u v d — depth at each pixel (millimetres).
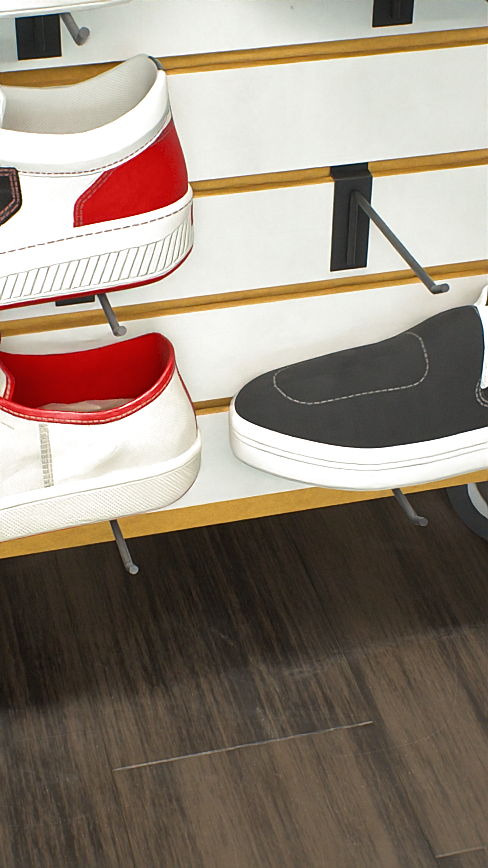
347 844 1000
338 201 940
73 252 802
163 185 808
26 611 1176
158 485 910
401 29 891
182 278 945
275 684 1116
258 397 935
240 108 893
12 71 846
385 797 1032
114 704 1099
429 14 890
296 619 1171
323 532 1254
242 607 1181
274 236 945
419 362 935
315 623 1168
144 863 987
